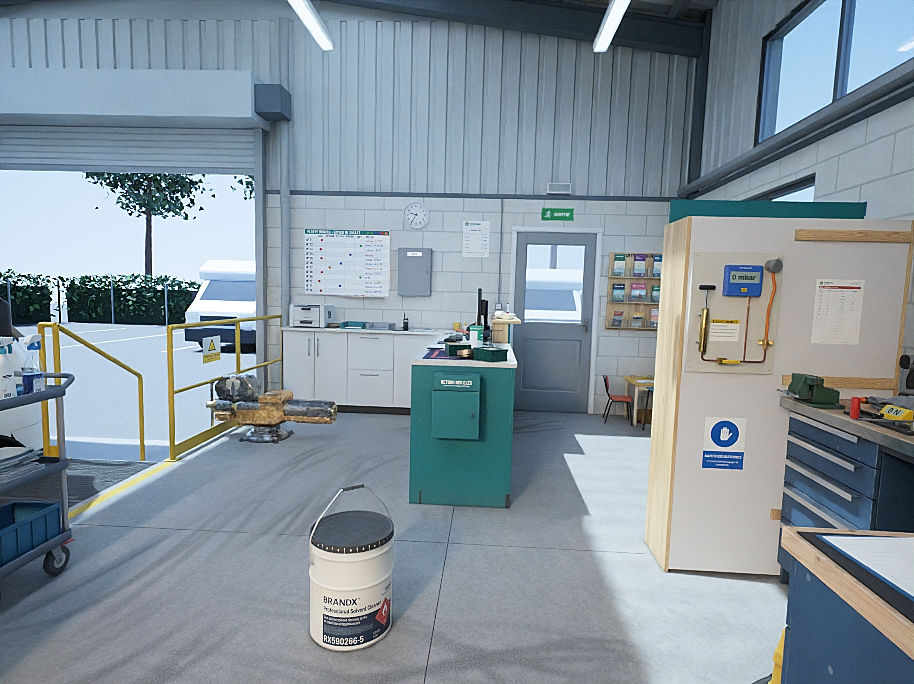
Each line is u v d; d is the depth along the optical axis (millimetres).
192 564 2539
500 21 5533
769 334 2437
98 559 2565
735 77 4836
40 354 3884
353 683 1801
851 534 1001
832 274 2413
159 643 1977
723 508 2542
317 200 5977
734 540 2553
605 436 5074
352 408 5750
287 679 1812
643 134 5761
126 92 5522
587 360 5978
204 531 2882
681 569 2620
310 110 5956
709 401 2497
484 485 3297
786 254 2416
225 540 2786
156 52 5970
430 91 5864
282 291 5973
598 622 2175
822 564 913
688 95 5719
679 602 2336
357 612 1951
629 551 2789
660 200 5764
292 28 5883
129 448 6229
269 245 6055
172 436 4008
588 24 5540
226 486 3538
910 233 2367
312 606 2012
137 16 5954
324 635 1968
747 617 2242
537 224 5865
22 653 1910
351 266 6010
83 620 2102
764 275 2413
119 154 6000
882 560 895
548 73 5756
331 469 3926
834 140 3307
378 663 1900
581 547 2817
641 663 1940
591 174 5852
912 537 982
